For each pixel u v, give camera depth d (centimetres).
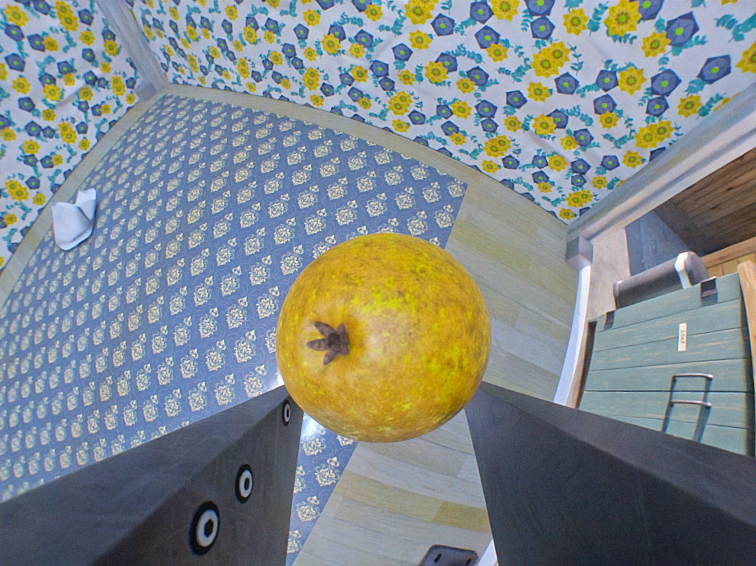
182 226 33.4
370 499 26.1
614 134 22.3
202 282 31.5
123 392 25.5
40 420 21.2
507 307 34.8
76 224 28.1
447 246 36.5
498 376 32.0
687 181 17.8
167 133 38.7
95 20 23.3
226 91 43.2
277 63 34.2
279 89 40.0
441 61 26.2
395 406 5.4
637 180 24.0
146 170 35.8
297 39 29.0
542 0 14.6
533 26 17.2
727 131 11.7
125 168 35.6
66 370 24.4
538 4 15.1
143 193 34.4
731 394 37.9
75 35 22.1
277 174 37.2
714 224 132.0
